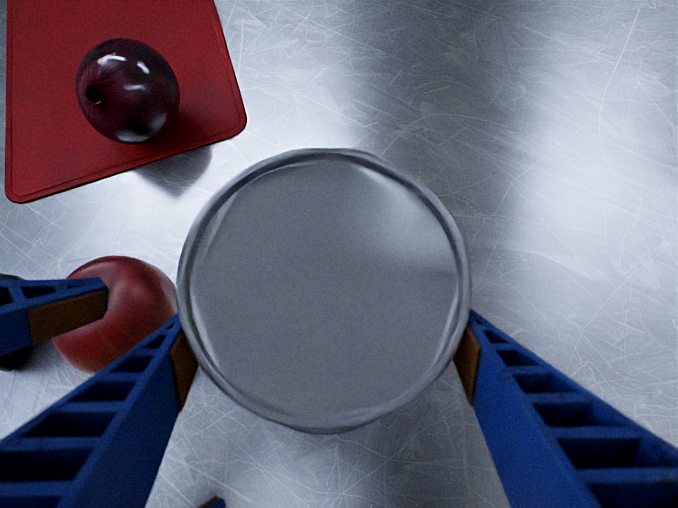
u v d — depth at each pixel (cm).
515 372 10.8
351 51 40.4
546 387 10.9
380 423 27.7
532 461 9.1
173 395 12.1
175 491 27.5
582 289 29.6
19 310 12.6
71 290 13.6
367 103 37.9
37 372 31.5
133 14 45.5
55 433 9.6
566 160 33.6
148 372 10.8
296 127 37.7
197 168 37.1
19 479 8.8
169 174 37.2
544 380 10.8
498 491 25.6
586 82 36.2
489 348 11.7
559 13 39.5
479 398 12.2
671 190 31.7
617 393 26.9
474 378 12.3
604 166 33.0
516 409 9.8
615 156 33.3
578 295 29.5
